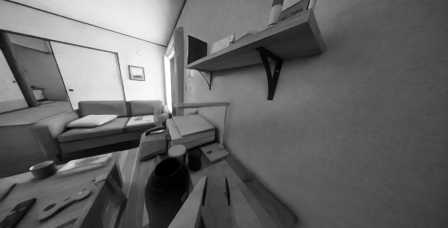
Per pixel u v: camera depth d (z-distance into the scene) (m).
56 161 1.189
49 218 0.458
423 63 0.175
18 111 2.451
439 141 0.169
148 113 1.959
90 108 1.499
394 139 0.201
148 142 0.673
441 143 0.168
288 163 0.371
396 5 0.190
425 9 0.170
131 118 1.732
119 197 0.399
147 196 0.220
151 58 2.701
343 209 0.266
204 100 0.960
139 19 1.668
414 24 0.178
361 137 0.234
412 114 0.185
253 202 0.374
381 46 0.205
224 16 0.617
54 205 0.487
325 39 0.270
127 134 1.489
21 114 2.306
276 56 0.325
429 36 0.169
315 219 0.317
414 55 0.180
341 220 0.270
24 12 1.584
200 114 1.074
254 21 0.445
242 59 0.400
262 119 0.449
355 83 0.235
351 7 0.232
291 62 0.339
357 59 0.230
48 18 1.712
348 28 0.237
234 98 0.596
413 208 0.191
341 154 0.261
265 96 0.428
